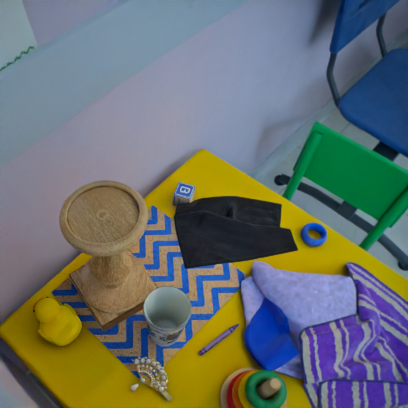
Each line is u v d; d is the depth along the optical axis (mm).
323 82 1300
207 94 821
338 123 1538
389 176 805
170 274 752
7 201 615
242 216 795
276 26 833
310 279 656
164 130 798
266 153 1350
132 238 513
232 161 1171
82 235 526
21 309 754
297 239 760
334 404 608
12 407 329
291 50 964
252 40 803
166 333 604
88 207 546
